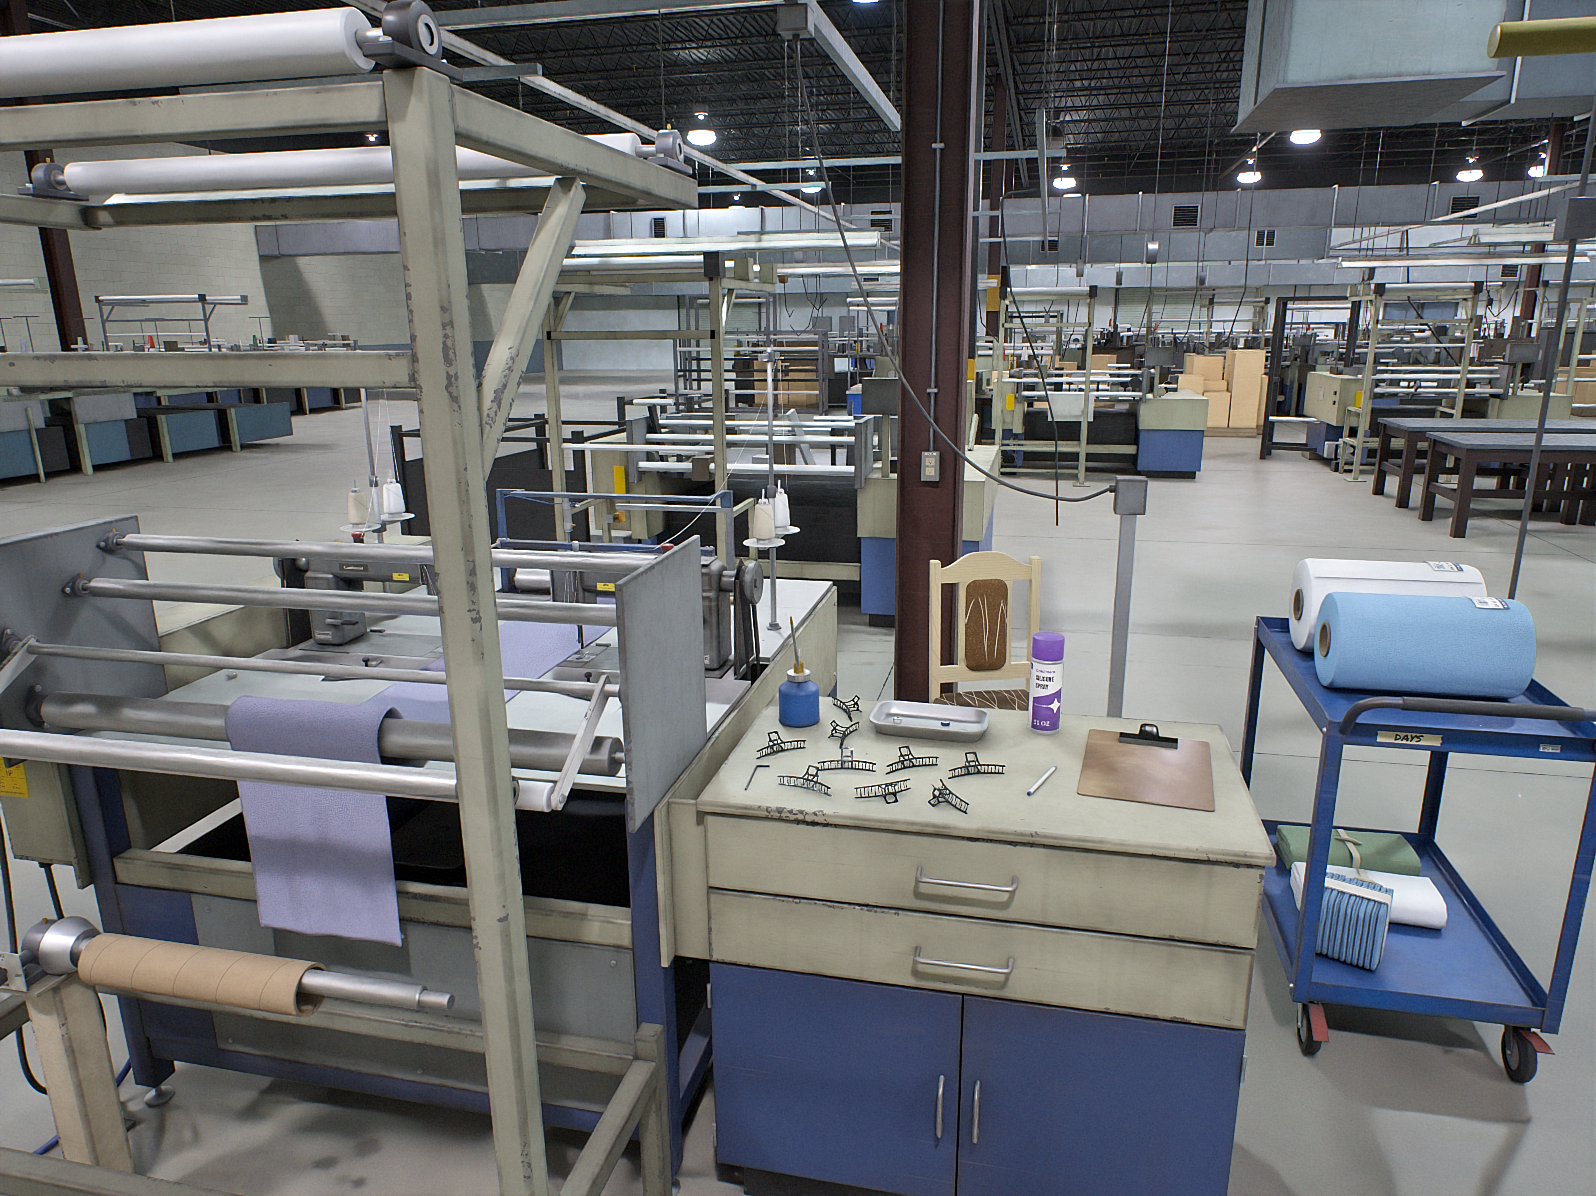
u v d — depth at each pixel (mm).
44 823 2233
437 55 1086
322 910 2010
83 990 1892
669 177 1735
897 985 1872
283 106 1099
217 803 2590
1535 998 2446
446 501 1170
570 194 1400
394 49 1013
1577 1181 2139
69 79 1146
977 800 1838
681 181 1792
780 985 1919
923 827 1761
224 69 1104
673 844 1916
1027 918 1772
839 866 1828
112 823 2220
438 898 2054
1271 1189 2127
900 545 4283
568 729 2180
